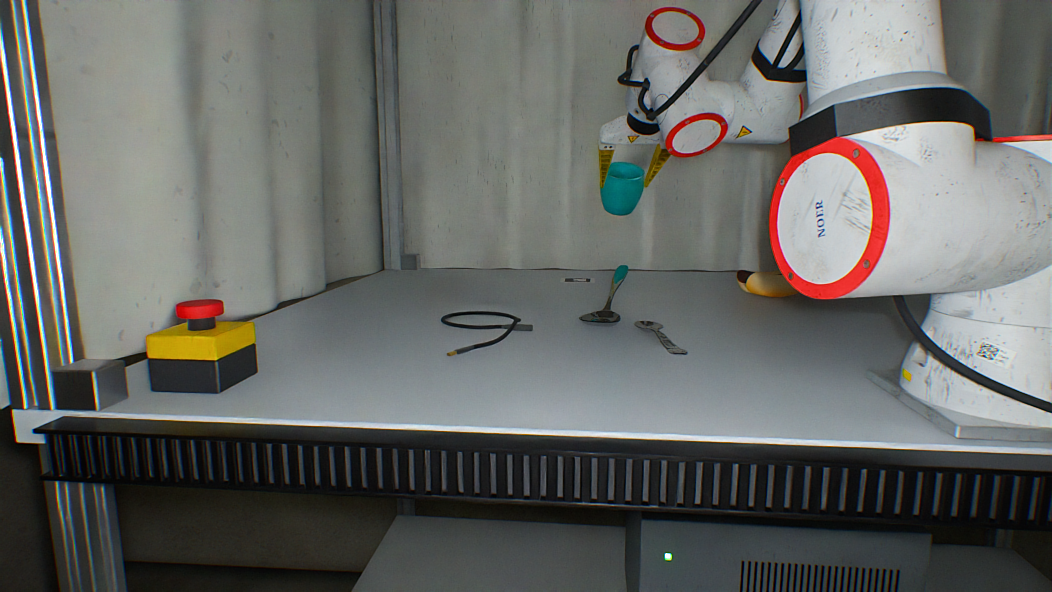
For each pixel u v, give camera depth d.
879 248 0.396
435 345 0.743
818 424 0.489
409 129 1.463
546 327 0.842
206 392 0.564
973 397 0.477
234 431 0.483
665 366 0.652
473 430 0.483
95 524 0.558
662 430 0.477
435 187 1.469
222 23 0.847
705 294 1.114
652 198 1.439
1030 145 0.446
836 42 0.444
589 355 0.697
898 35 0.422
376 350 0.719
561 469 0.453
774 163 1.382
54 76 0.593
